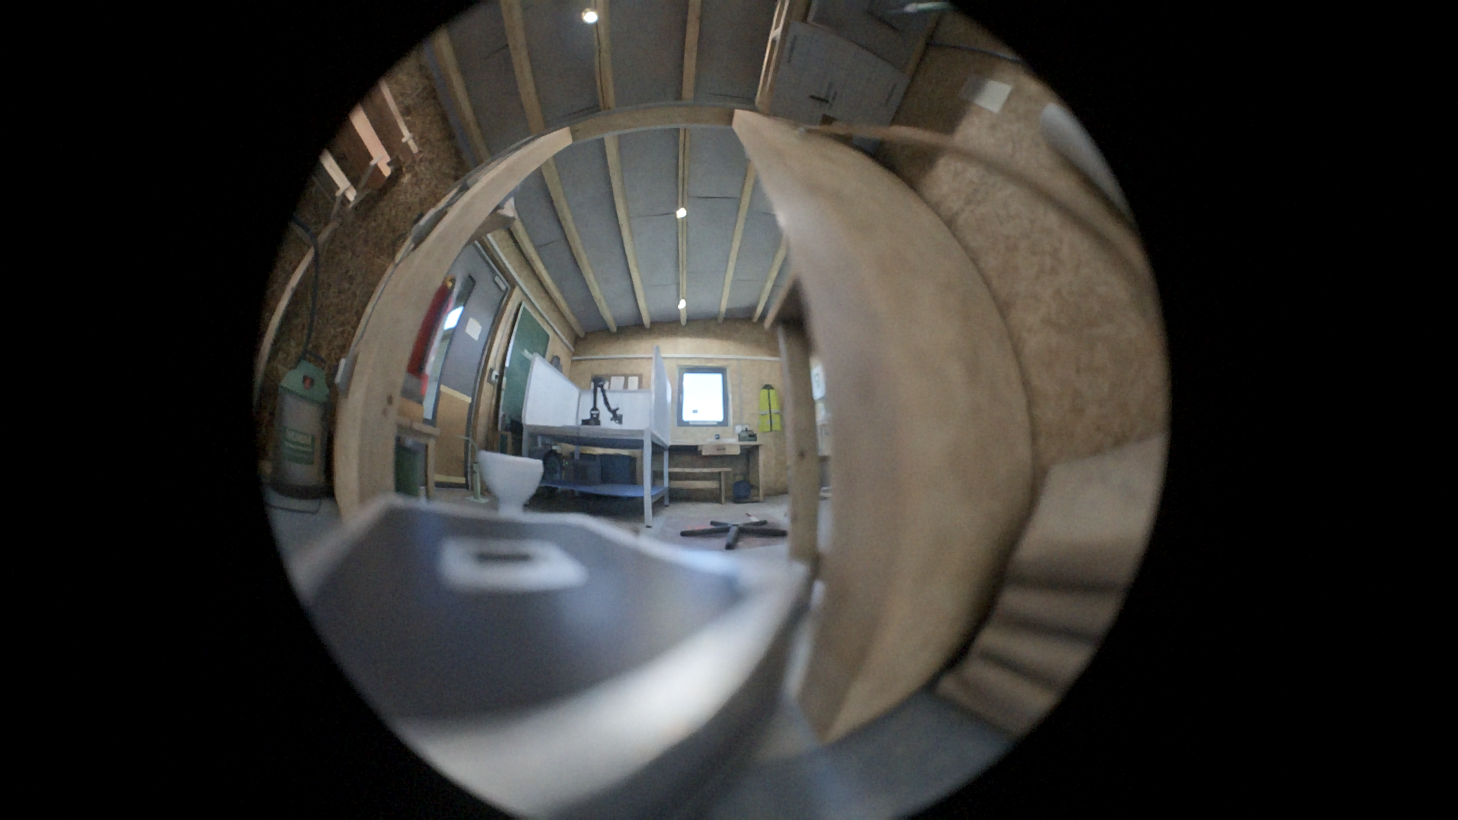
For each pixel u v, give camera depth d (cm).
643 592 17.3
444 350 170.1
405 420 30.1
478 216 33.6
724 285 320.6
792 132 41.0
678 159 137.0
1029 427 18.8
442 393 107.4
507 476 65.8
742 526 143.1
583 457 289.9
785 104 40.8
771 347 412.1
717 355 395.4
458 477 119.3
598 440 235.5
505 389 191.9
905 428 14.0
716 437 353.7
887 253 20.4
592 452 310.8
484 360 167.7
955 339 18.4
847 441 22.0
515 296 196.0
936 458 14.0
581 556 23.6
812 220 24.8
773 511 217.8
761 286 342.8
